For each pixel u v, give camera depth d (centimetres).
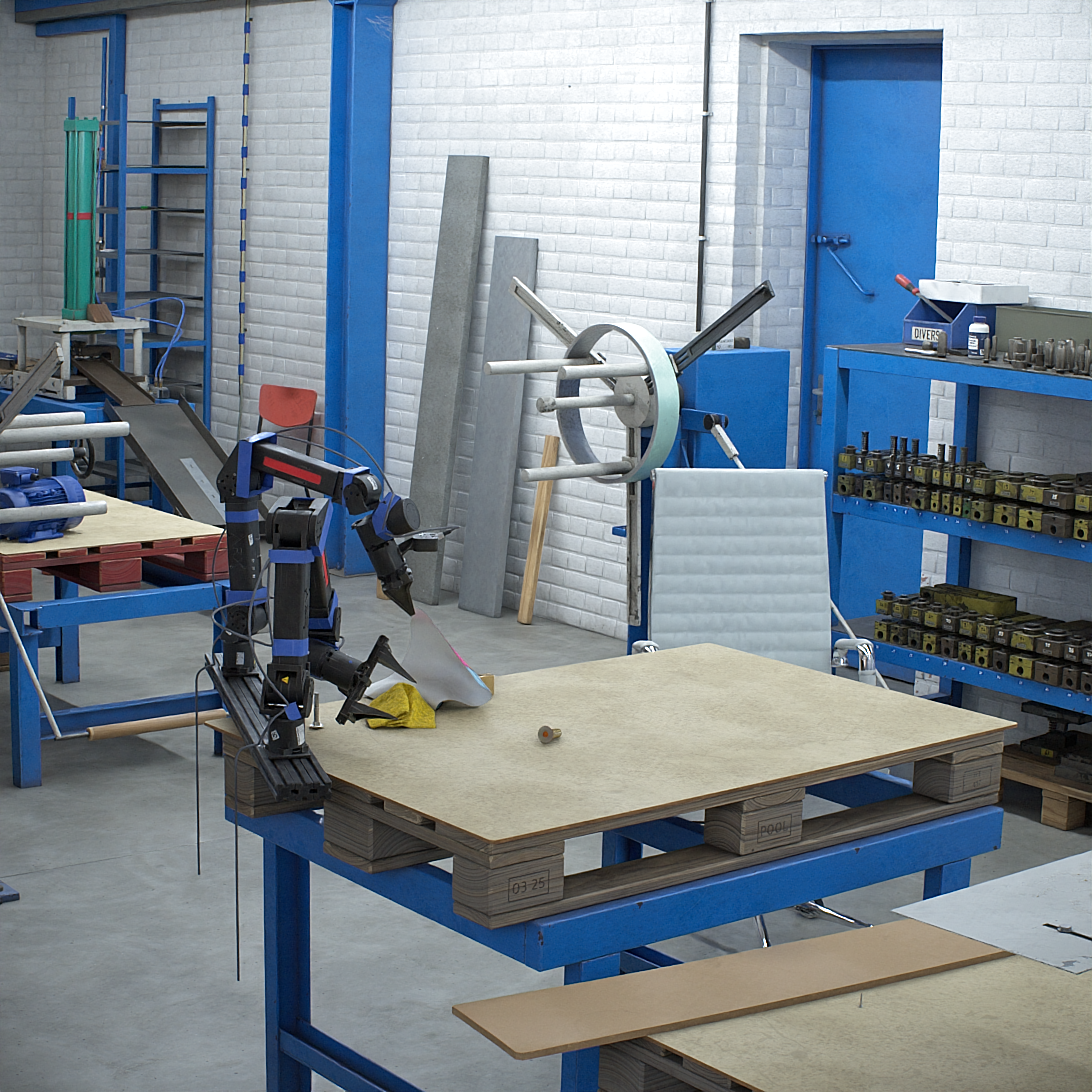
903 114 798.9
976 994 327.0
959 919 286.9
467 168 936.3
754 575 547.4
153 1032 474.3
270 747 365.9
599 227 878.1
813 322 844.6
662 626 543.4
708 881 363.5
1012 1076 295.9
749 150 817.1
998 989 329.1
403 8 971.0
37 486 675.0
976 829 403.5
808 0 776.0
